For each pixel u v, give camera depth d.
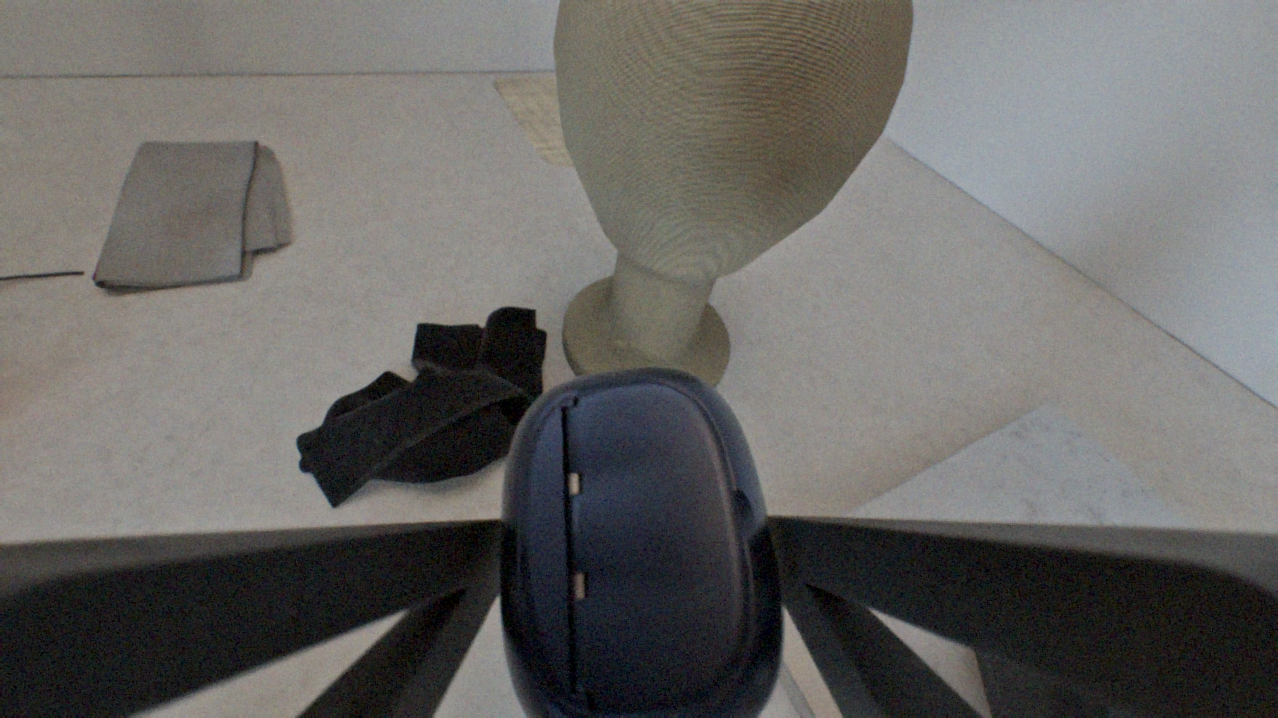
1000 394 0.444
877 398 0.415
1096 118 0.565
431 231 0.456
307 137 0.518
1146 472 0.413
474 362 0.362
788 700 0.261
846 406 0.403
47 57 0.499
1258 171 0.474
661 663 0.067
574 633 0.070
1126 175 0.555
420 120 0.580
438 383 0.304
